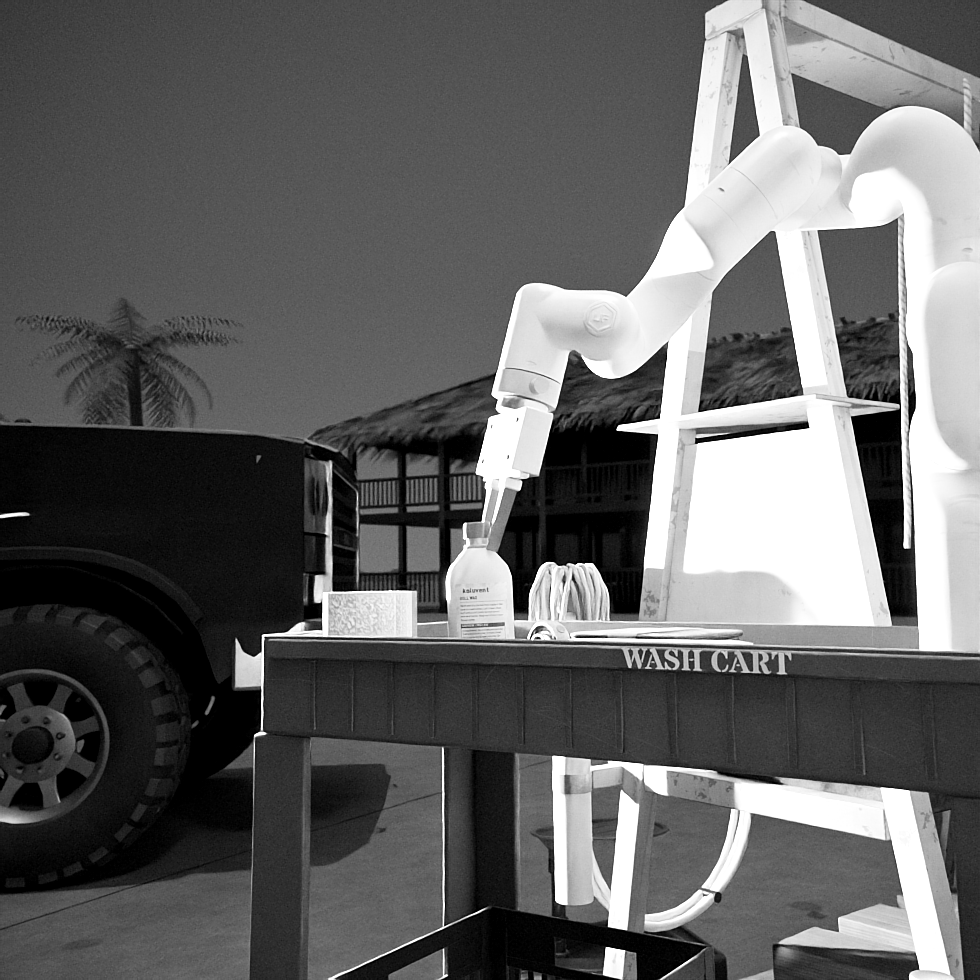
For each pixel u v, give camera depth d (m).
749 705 1.059
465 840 1.723
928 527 1.244
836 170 1.319
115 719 3.731
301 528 3.800
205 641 3.775
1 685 3.751
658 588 1.874
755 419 1.756
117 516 3.774
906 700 0.985
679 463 1.860
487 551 1.298
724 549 1.791
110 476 3.794
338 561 4.580
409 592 1.435
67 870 3.695
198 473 3.810
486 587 1.287
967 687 0.961
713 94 1.820
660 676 1.108
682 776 1.824
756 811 1.711
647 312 1.379
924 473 1.270
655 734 1.108
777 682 1.045
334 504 4.606
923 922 1.508
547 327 1.298
